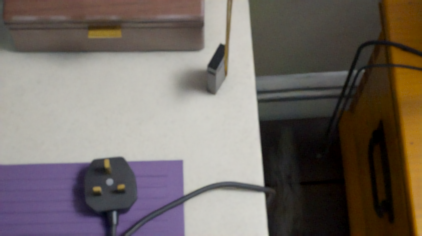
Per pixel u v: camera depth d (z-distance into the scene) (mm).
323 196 1743
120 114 997
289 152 1768
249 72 1012
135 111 998
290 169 1758
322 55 1561
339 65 1607
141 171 976
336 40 1506
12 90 1004
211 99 1002
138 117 996
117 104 1000
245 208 967
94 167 951
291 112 1747
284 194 1743
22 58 1015
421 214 1158
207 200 970
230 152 985
